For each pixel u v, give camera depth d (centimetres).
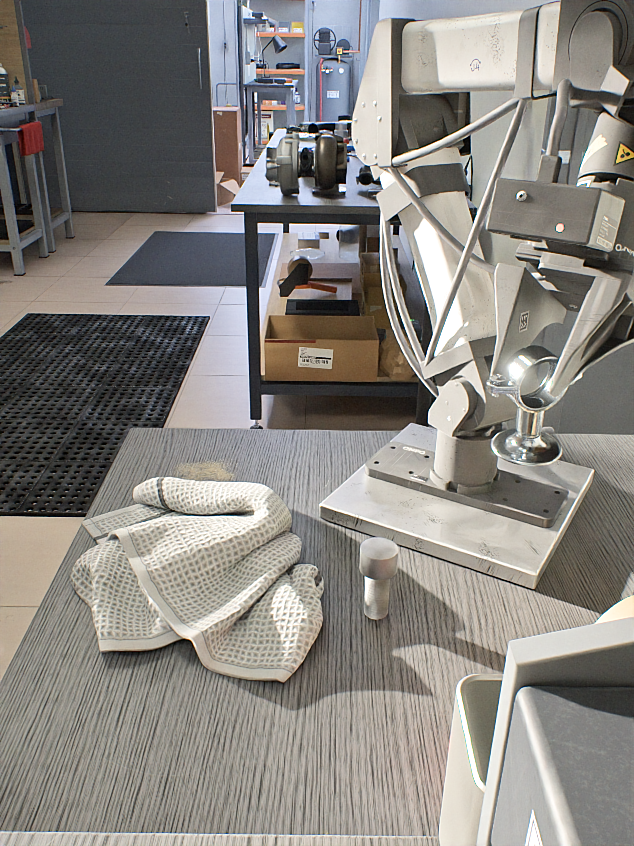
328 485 81.5
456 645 59.8
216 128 688.5
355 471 84.3
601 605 64.5
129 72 575.3
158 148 599.4
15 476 237.5
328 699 54.6
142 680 56.0
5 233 442.2
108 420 274.2
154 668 57.1
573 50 51.3
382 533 72.2
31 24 561.1
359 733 52.0
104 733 51.6
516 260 207.6
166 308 397.0
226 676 56.5
